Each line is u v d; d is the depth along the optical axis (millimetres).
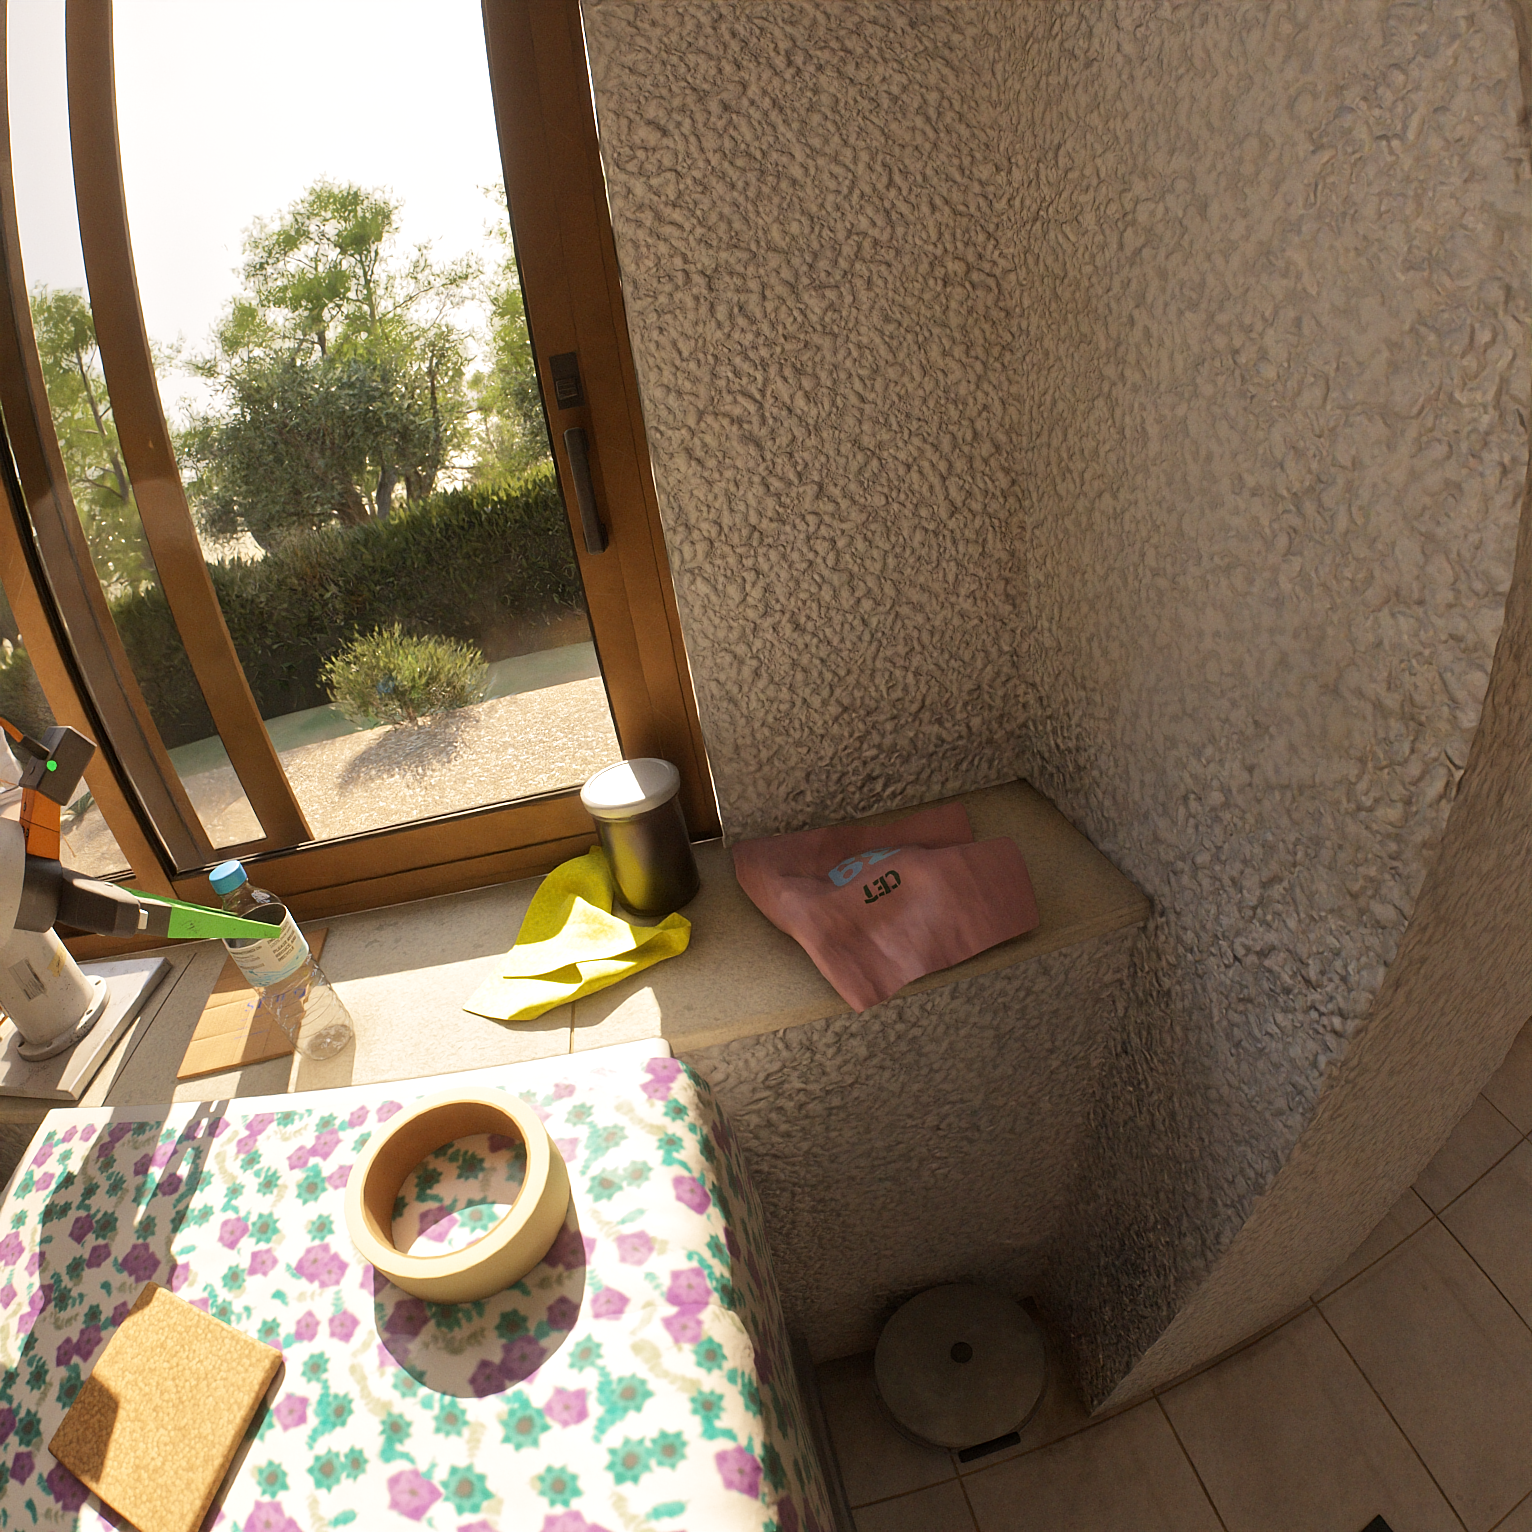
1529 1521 340
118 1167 257
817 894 540
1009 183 461
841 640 625
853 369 525
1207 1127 483
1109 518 490
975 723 691
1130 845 560
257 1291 209
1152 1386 766
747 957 547
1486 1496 410
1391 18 143
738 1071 547
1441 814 259
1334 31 171
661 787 563
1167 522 428
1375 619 283
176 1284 204
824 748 667
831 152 444
